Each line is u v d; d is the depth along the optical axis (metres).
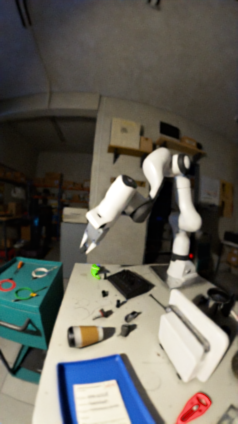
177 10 0.333
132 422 0.116
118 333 0.397
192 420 0.087
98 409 0.146
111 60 1.170
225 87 1.092
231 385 0.131
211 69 0.926
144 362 0.286
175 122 2.124
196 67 1.001
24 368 0.551
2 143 2.329
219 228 2.471
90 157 4.813
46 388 0.172
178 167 0.656
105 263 2.149
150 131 2.071
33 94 1.642
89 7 0.409
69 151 4.557
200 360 0.186
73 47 0.926
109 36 0.807
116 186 0.446
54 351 0.289
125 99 1.950
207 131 2.246
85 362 0.268
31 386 0.489
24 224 3.619
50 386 0.181
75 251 2.188
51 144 3.896
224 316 0.420
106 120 1.949
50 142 3.743
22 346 0.719
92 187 2.016
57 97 1.726
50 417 0.101
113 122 1.756
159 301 0.584
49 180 4.264
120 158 2.040
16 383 0.453
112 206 0.467
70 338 0.303
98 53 1.055
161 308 0.533
